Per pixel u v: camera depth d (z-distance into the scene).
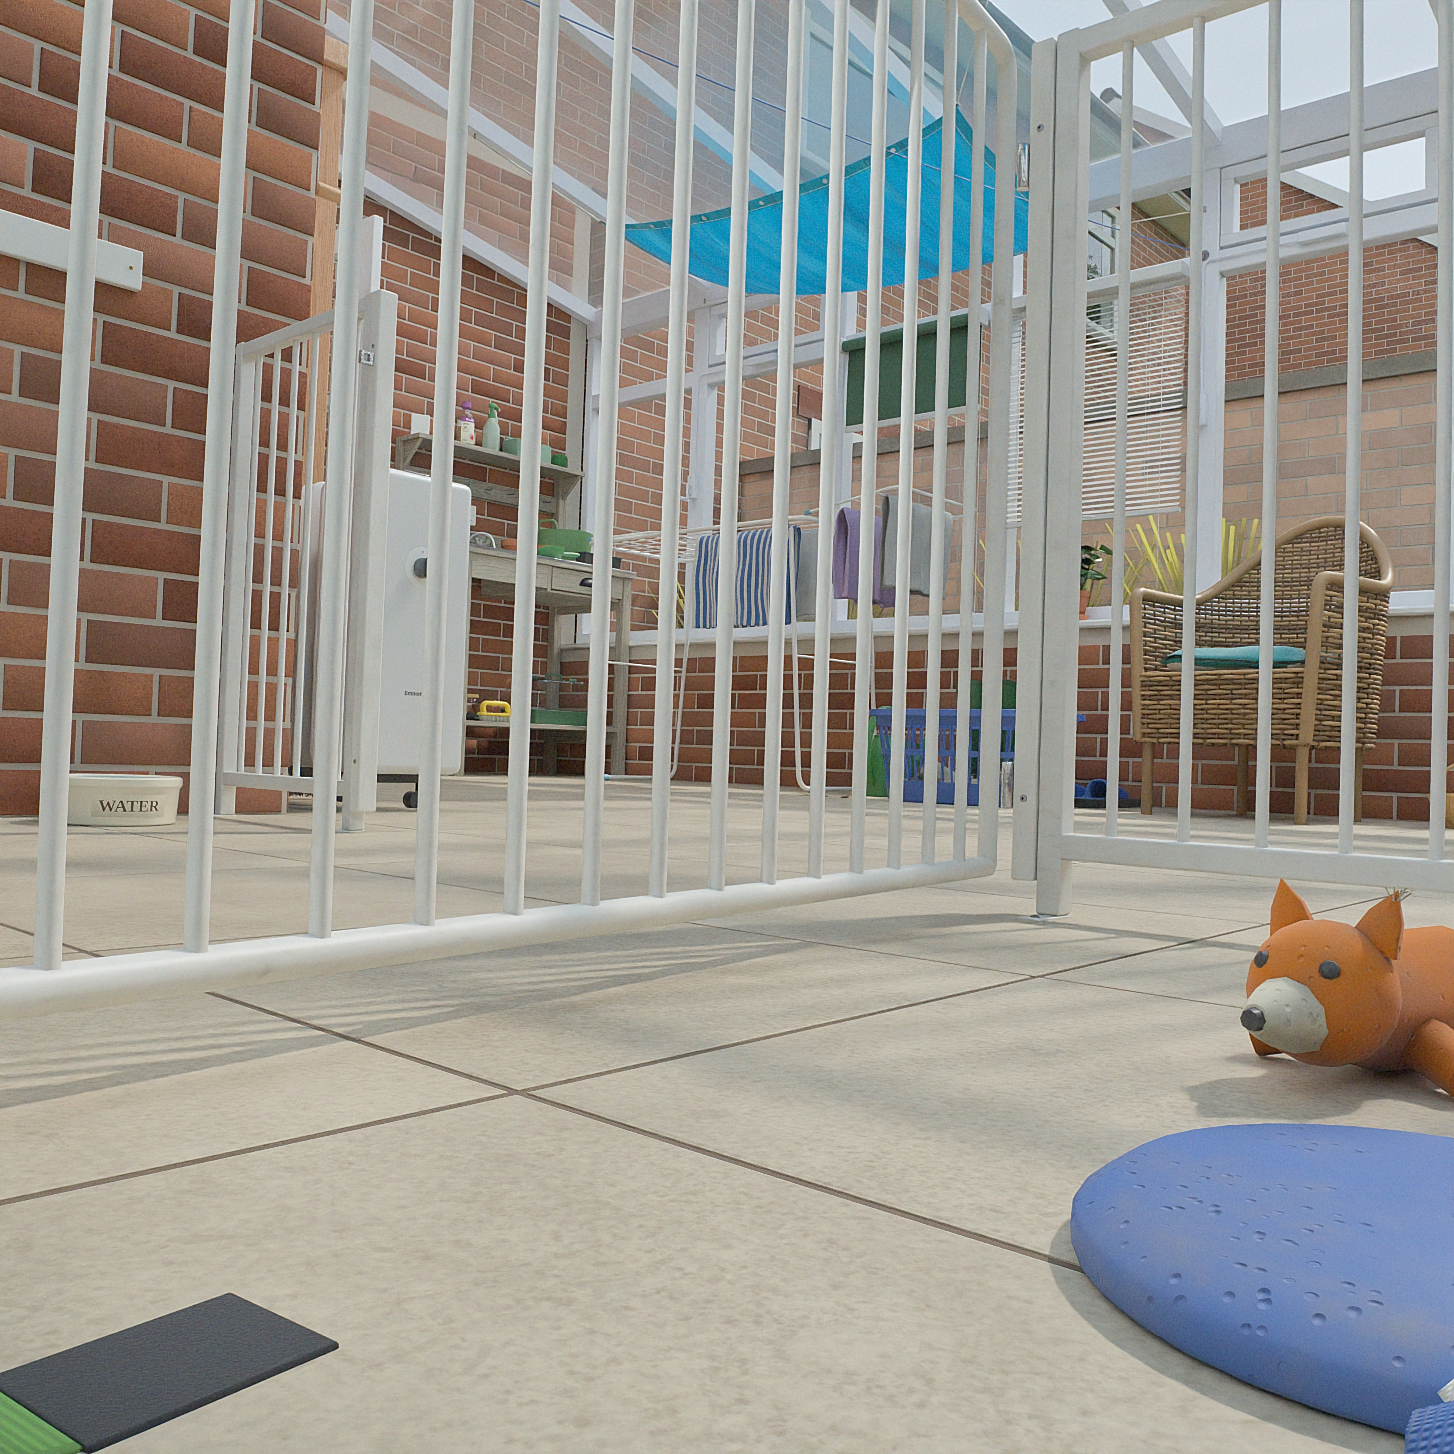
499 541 5.630
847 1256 0.332
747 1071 0.523
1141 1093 0.507
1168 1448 0.241
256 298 2.085
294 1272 0.309
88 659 1.894
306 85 2.145
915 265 0.965
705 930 0.932
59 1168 0.375
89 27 0.444
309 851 1.461
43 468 1.843
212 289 2.029
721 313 5.527
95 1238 0.324
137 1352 0.262
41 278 1.836
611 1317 0.291
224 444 0.490
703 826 2.218
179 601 1.997
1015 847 1.094
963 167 3.790
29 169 1.825
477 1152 0.407
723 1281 0.314
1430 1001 0.526
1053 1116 0.471
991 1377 0.268
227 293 0.490
